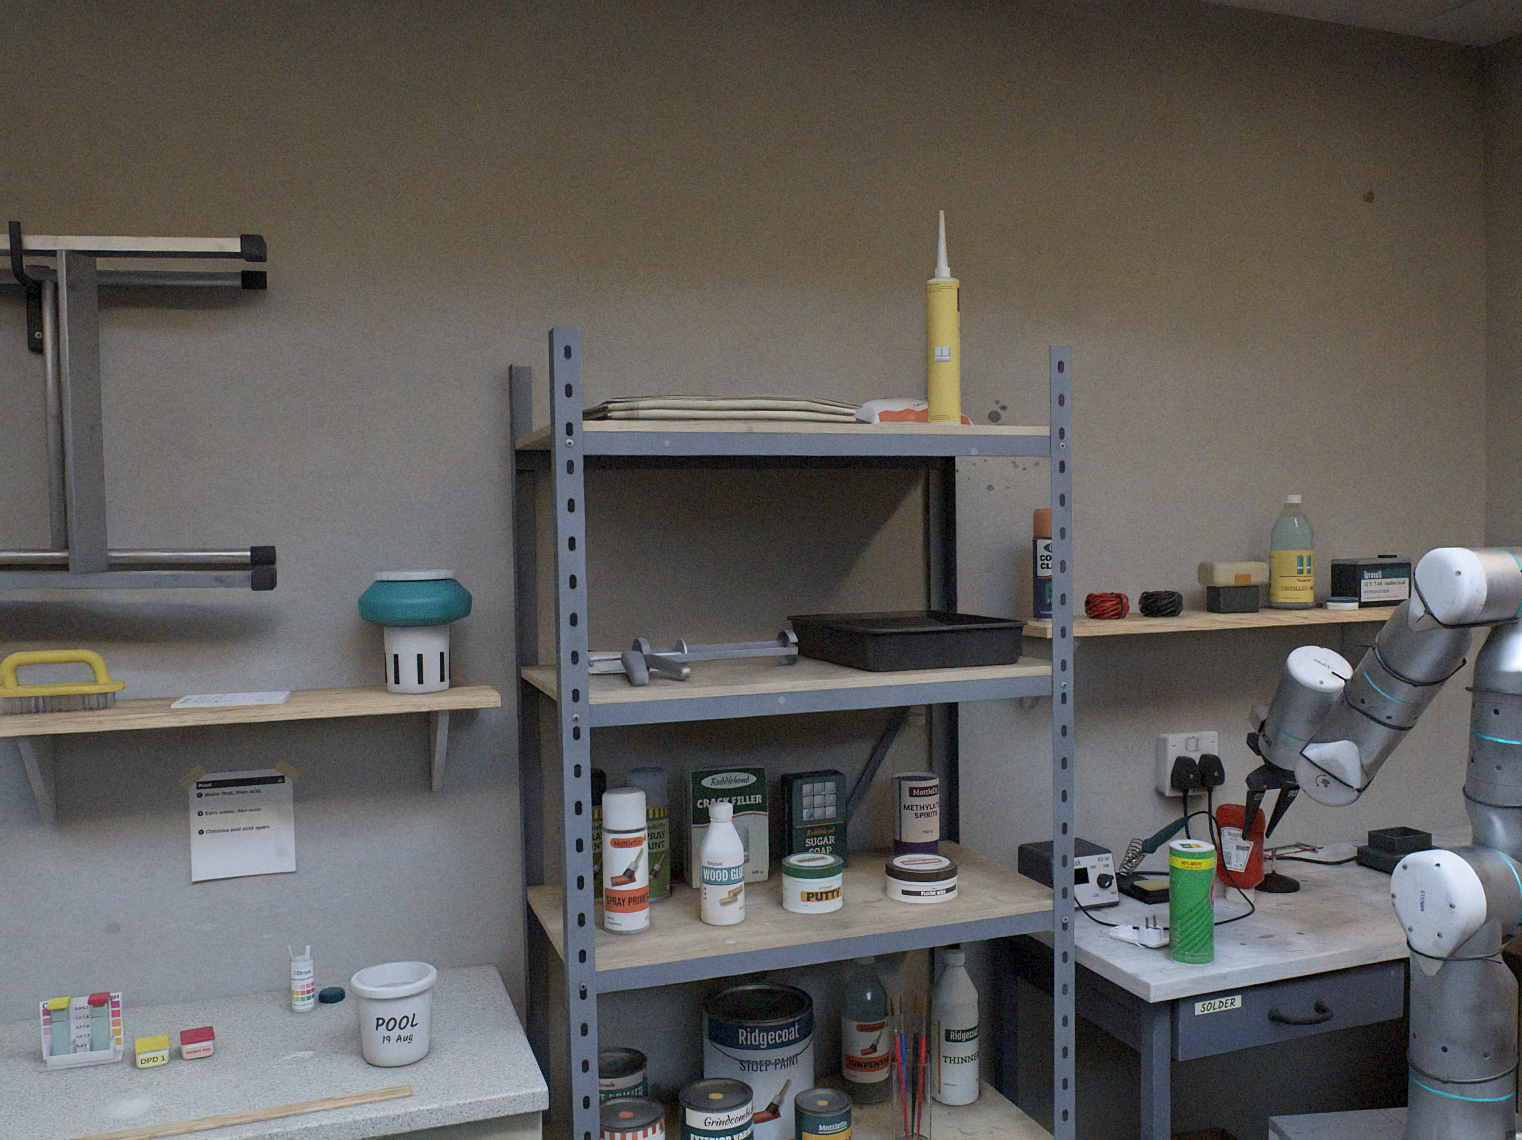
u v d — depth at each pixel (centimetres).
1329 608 239.8
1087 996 206.3
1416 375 264.7
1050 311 234.5
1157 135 241.1
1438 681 166.7
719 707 172.4
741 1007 204.2
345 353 193.5
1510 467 266.2
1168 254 242.8
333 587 194.1
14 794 180.3
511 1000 205.3
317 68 190.7
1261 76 248.9
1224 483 248.9
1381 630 171.6
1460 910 152.7
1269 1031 191.8
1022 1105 238.3
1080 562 238.4
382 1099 153.5
